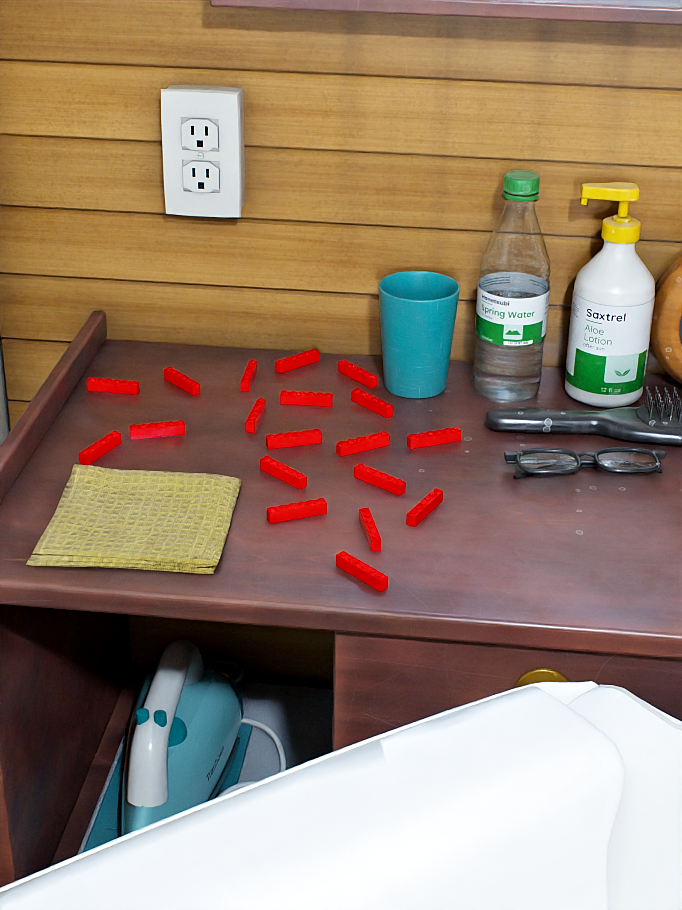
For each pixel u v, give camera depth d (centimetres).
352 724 111.1
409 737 69.7
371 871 62.5
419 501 118.4
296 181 136.3
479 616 104.2
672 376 135.8
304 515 115.8
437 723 70.8
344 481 121.1
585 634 103.4
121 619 158.1
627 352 130.8
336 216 137.5
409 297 136.7
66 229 141.3
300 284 141.2
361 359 142.4
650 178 132.3
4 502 117.3
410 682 108.6
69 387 133.7
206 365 140.7
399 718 110.3
